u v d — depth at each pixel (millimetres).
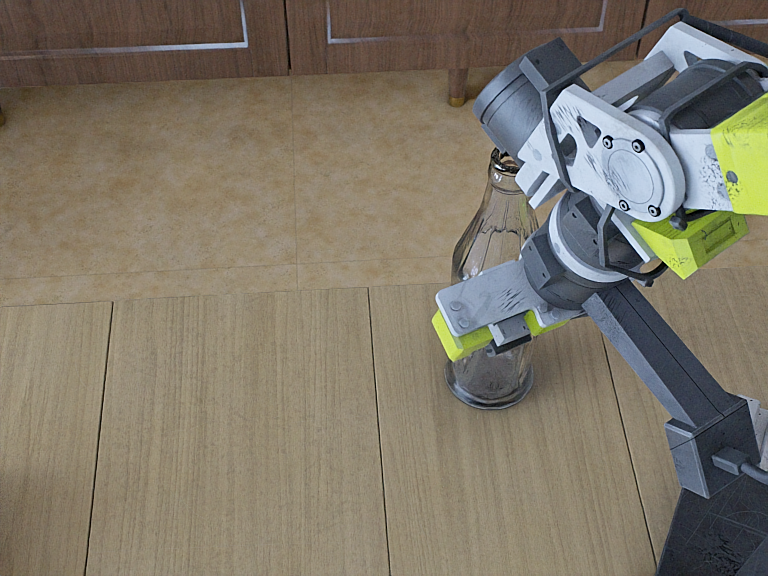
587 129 552
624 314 656
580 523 782
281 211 2002
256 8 1912
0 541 774
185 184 2042
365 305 901
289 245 1952
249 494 796
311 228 1977
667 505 791
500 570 761
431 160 2081
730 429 639
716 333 884
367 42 1981
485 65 2034
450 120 2148
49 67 1974
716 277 919
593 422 833
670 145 522
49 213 1997
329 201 2017
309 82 2215
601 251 588
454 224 1983
